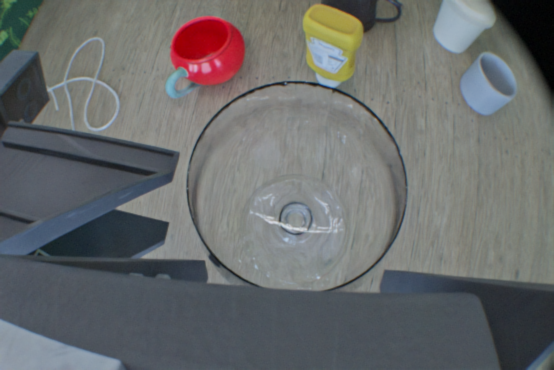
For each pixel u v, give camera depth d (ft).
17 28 1.820
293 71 1.410
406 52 1.266
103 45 1.678
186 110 1.536
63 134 0.317
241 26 1.476
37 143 0.306
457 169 1.216
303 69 1.399
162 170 0.317
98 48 1.705
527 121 1.075
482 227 1.179
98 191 0.303
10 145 0.289
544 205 1.057
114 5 1.701
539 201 1.068
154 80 1.587
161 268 0.279
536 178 1.072
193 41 1.403
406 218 1.284
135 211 1.590
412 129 1.273
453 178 1.222
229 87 1.485
